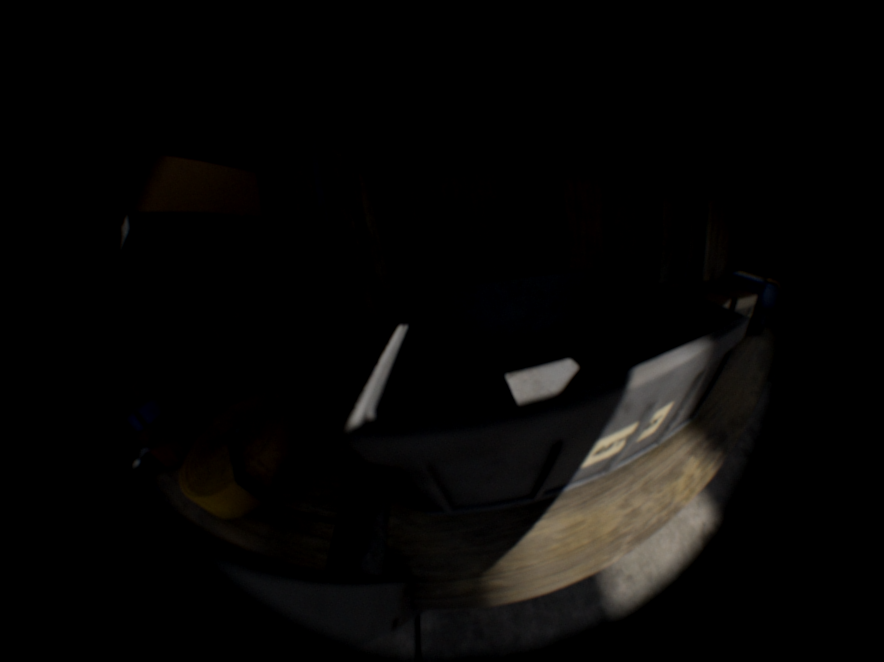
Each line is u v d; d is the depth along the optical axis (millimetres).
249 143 230
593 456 105
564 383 271
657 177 261
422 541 117
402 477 188
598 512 101
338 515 189
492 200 403
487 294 337
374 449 74
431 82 108
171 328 401
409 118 168
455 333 369
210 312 439
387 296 485
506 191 393
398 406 123
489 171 371
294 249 343
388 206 346
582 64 57
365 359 529
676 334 154
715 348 59
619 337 280
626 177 330
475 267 470
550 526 108
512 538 108
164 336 409
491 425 69
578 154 268
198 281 184
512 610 93
